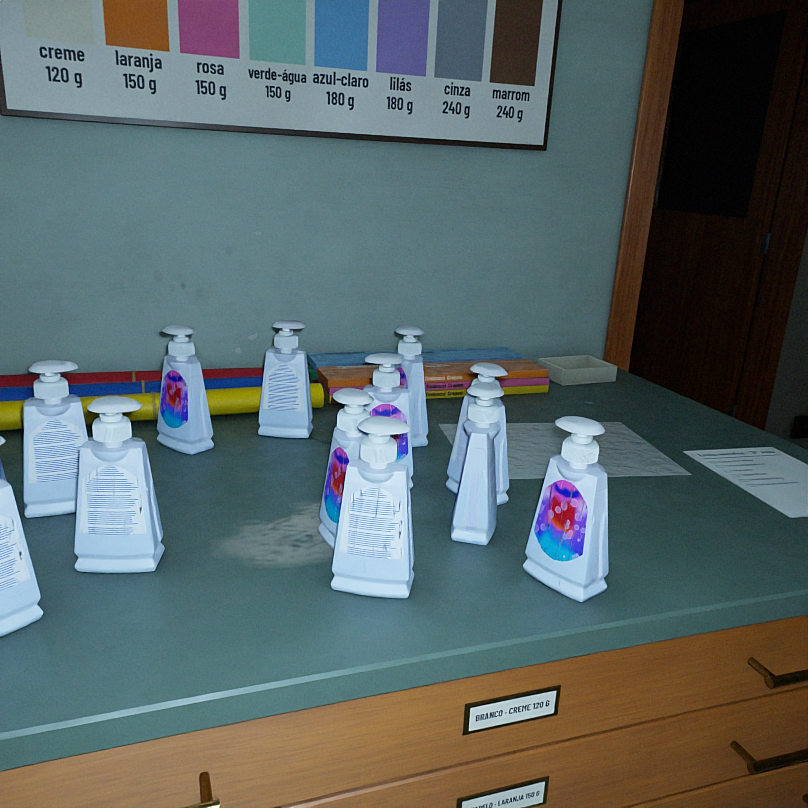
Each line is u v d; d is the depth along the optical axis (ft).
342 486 2.415
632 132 4.879
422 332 3.356
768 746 2.642
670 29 4.704
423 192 4.540
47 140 3.820
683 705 2.433
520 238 4.844
